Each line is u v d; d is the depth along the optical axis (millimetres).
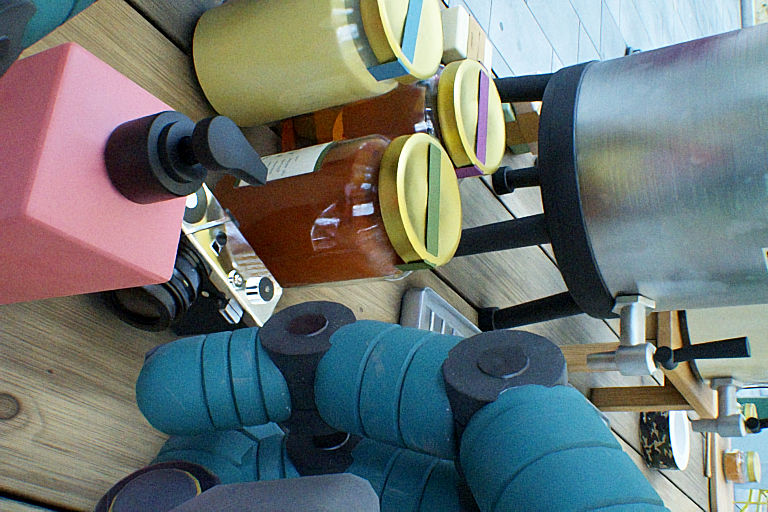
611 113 705
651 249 695
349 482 77
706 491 1705
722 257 675
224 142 323
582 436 169
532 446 168
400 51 515
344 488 73
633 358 715
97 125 339
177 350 222
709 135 655
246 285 496
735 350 680
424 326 810
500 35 3273
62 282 383
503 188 984
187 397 216
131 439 501
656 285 719
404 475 222
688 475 1598
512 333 204
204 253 470
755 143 637
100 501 222
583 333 1194
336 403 209
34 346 453
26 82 345
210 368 217
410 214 503
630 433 1324
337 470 228
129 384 504
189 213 464
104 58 518
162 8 565
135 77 537
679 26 6247
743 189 644
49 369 460
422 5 549
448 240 541
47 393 457
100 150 338
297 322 224
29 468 442
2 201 322
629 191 687
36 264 363
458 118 573
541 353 196
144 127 328
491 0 3242
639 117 690
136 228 352
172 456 237
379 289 753
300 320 224
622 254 708
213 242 476
